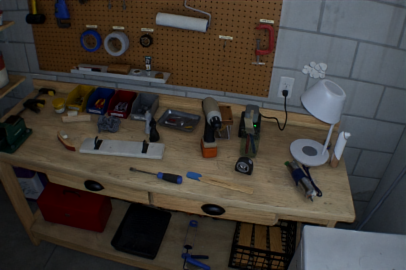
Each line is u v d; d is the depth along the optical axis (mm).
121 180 1289
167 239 1883
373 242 1128
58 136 1447
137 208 2000
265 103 1656
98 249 1782
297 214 1217
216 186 1290
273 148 1506
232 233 1945
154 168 1356
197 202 1324
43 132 1511
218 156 1441
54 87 1821
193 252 1818
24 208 1773
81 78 1777
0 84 1689
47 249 1935
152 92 1735
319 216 1204
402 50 1349
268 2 1342
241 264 1736
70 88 1803
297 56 1479
